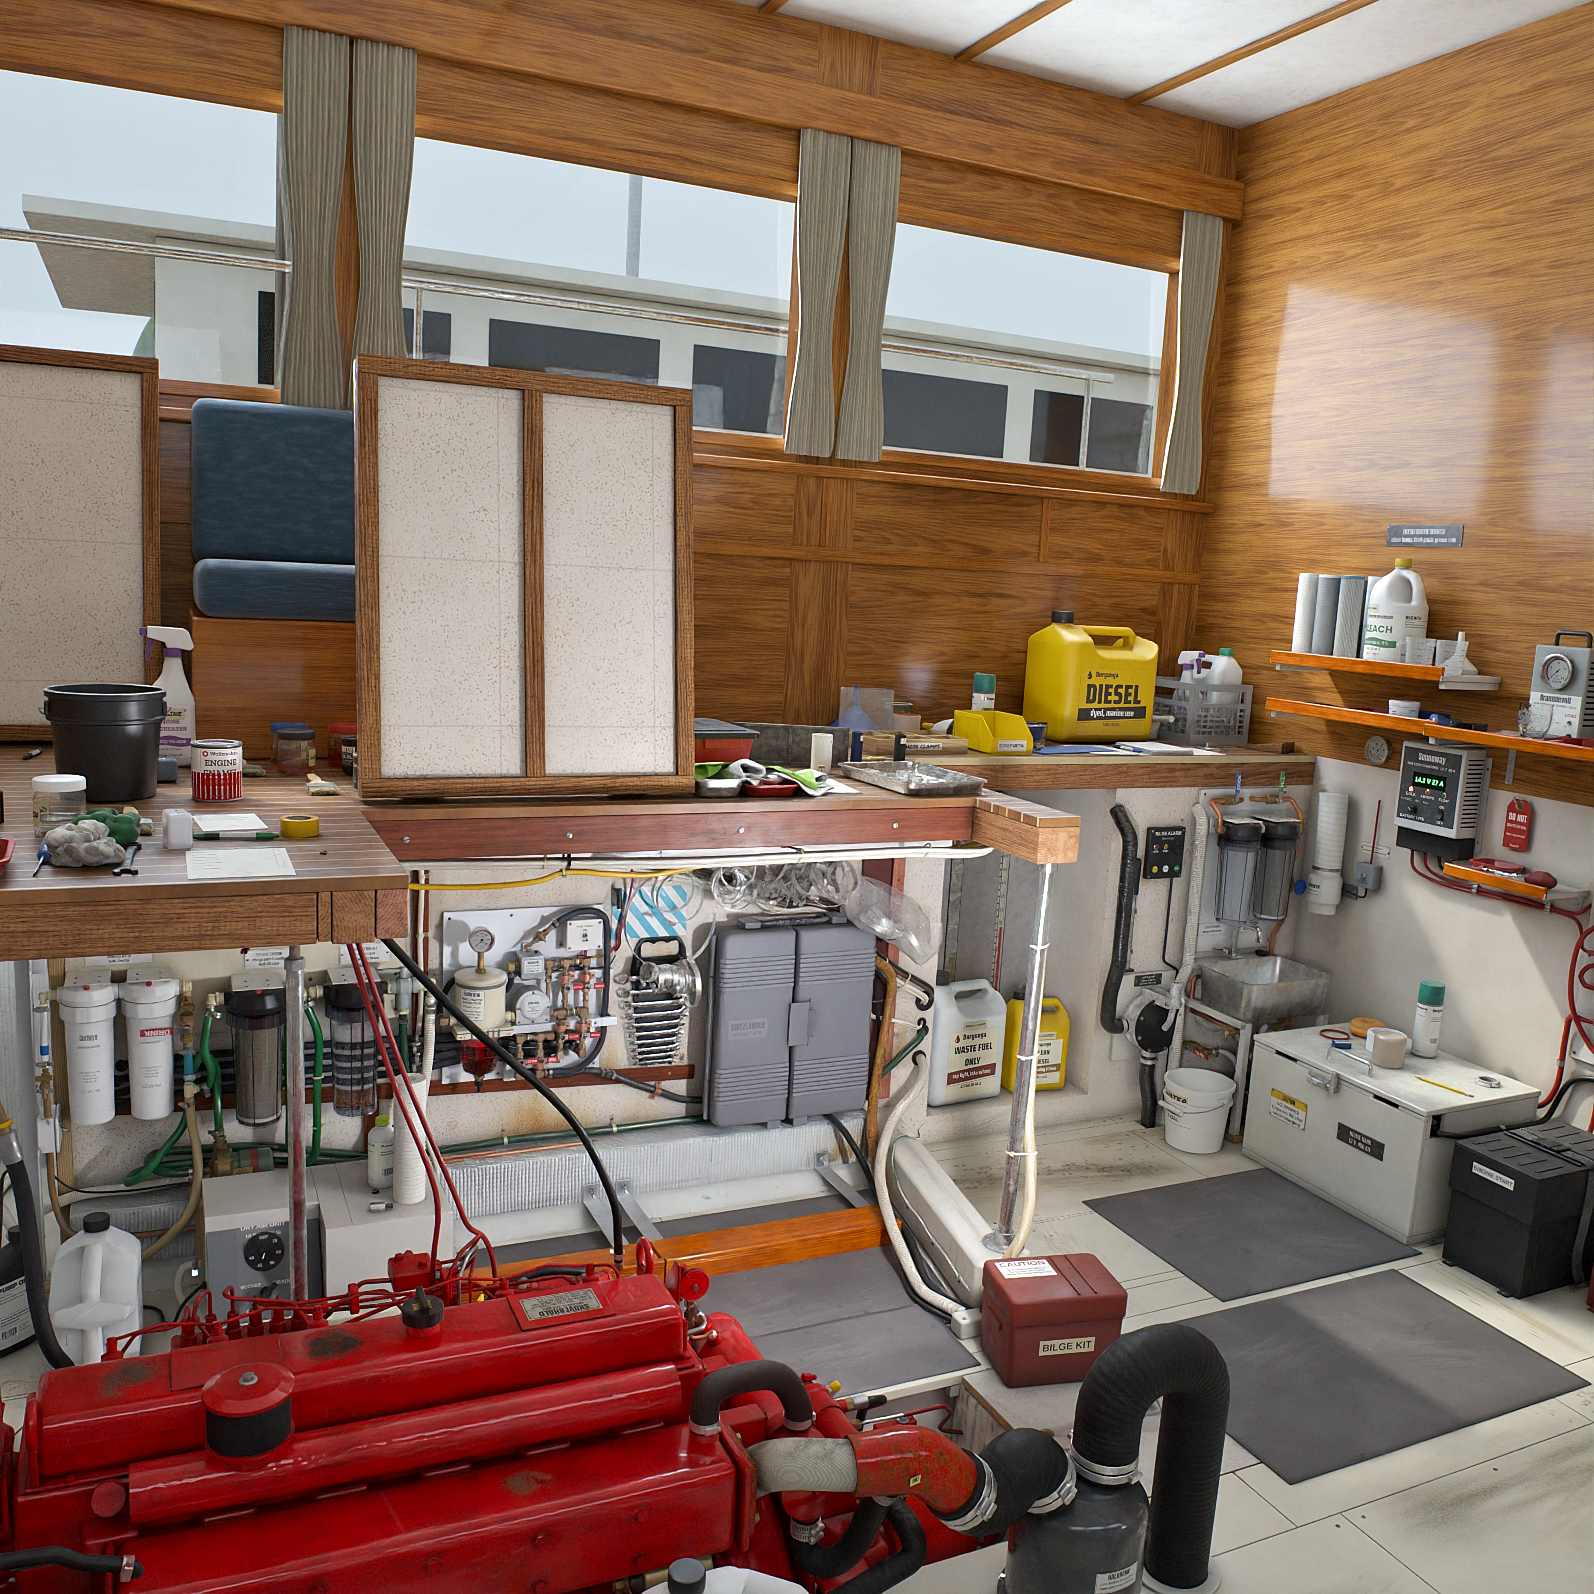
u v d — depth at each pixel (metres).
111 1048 2.761
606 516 2.643
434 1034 3.045
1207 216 4.348
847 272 3.899
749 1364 1.941
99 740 2.309
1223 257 4.444
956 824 2.931
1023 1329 2.606
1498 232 3.539
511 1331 1.924
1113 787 3.848
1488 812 3.613
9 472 2.914
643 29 3.545
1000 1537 2.407
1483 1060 3.636
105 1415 1.683
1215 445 4.532
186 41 3.110
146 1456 1.704
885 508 4.074
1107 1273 2.719
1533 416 3.464
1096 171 4.132
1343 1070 3.504
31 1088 2.741
